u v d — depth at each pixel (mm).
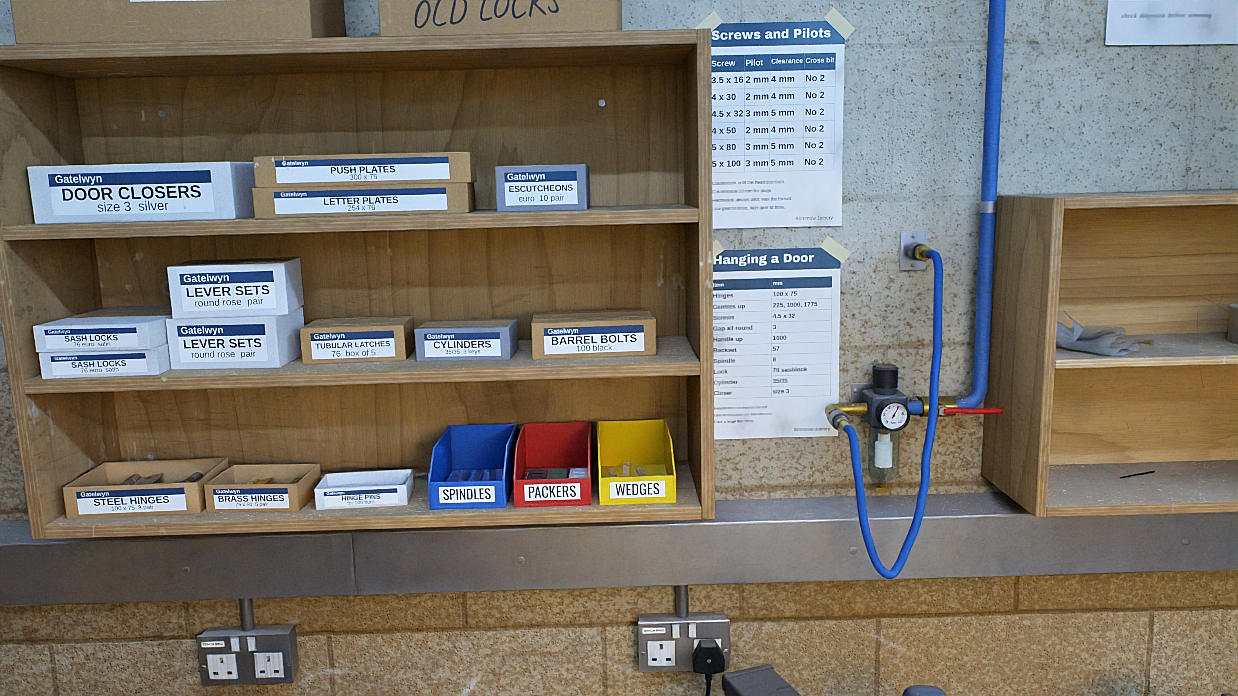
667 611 1512
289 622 1507
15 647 1509
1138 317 1430
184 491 1270
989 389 1434
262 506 1274
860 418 1460
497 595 1504
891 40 1360
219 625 1507
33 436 1228
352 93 1355
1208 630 1529
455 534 1380
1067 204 1216
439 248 1396
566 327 1255
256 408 1436
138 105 1355
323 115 1360
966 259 1418
